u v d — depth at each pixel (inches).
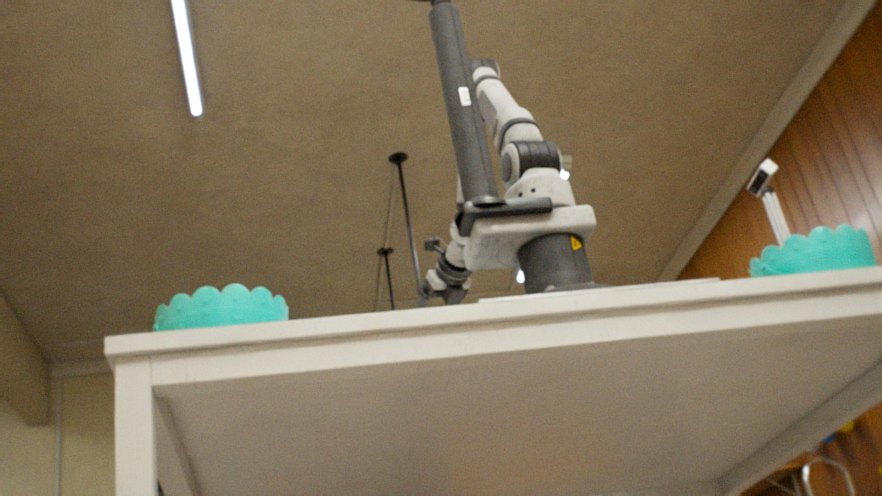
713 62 161.90
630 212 205.16
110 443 223.81
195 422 54.18
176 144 159.64
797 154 175.57
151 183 168.60
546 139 175.21
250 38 139.69
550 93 162.84
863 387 66.00
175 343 44.93
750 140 186.26
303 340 46.17
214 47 140.21
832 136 164.20
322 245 197.69
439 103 160.65
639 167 189.05
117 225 179.06
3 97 142.65
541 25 146.91
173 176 167.73
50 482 218.15
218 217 181.97
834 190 164.96
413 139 168.84
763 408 69.65
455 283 72.73
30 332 212.84
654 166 189.57
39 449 221.47
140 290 203.11
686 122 177.17
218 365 45.06
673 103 171.02
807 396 68.64
